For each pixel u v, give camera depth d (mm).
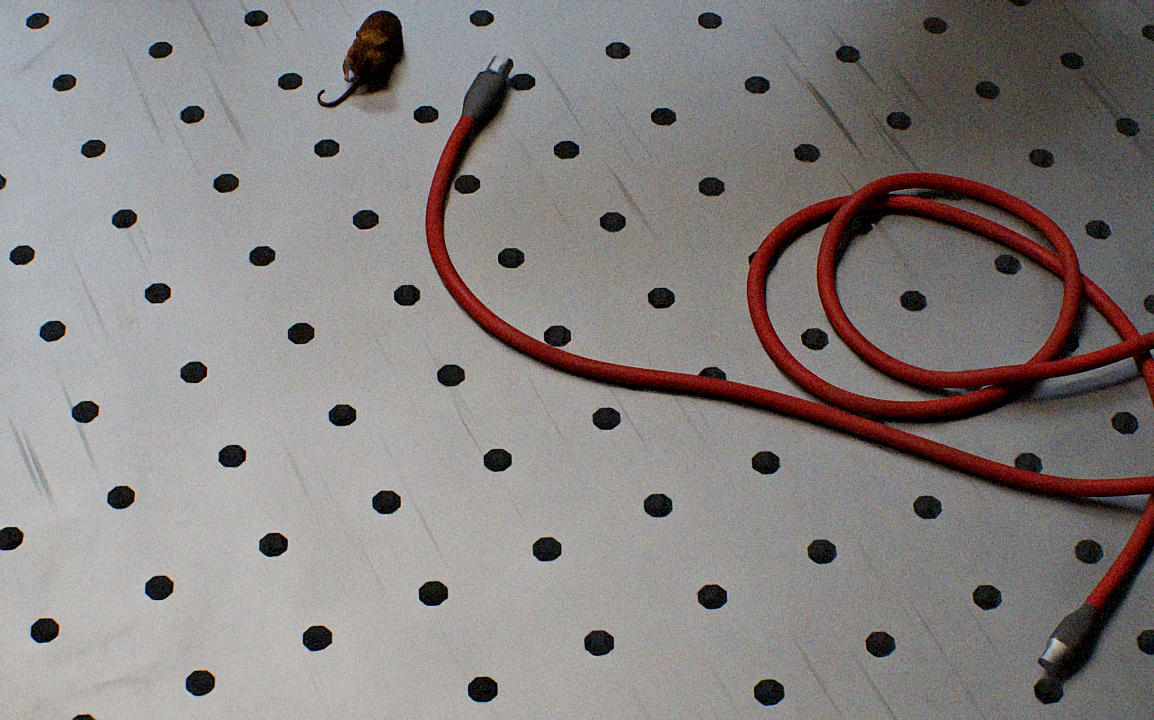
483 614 916
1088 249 1032
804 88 1094
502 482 956
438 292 1018
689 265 1027
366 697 893
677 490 953
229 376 990
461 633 911
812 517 944
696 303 1013
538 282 1021
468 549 935
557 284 1020
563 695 894
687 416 976
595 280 1022
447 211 1047
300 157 1068
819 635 910
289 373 990
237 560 932
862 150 1069
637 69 1102
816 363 993
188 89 1095
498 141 1073
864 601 919
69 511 947
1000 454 963
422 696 894
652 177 1059
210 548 936
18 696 892
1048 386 985
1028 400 980
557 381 987
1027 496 950
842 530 940
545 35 1116
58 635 910
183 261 1029
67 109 1088
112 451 965
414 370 991
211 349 999
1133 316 1008
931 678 897
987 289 1018
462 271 1025
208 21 1124
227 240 1037
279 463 962
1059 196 1052
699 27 1119
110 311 1012
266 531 941
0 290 1020
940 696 892
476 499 950
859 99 1090
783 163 1064
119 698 892
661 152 1068
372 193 1054
